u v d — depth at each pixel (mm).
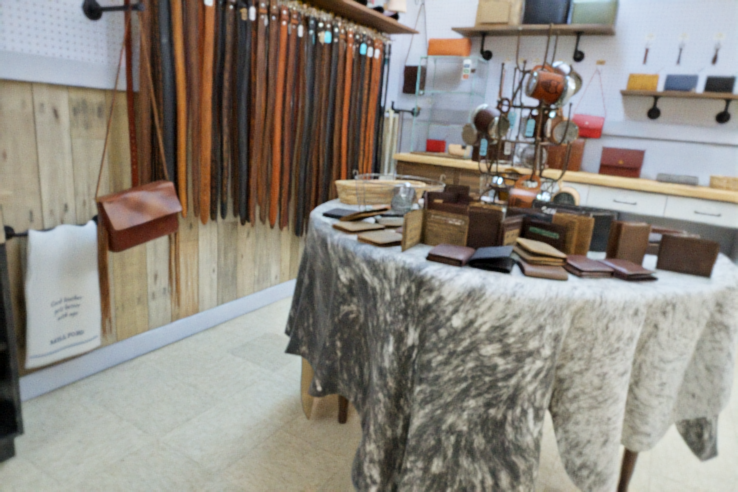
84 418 1820
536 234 1223
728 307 1128
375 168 3631
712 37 2864
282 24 2453
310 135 2864
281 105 2567
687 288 1052
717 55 2807
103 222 1767
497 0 3238
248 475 1606
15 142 1707
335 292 1226
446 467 1116
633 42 3066
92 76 1866
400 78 3892
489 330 1013
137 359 2265
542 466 1770
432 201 1373
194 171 2178
